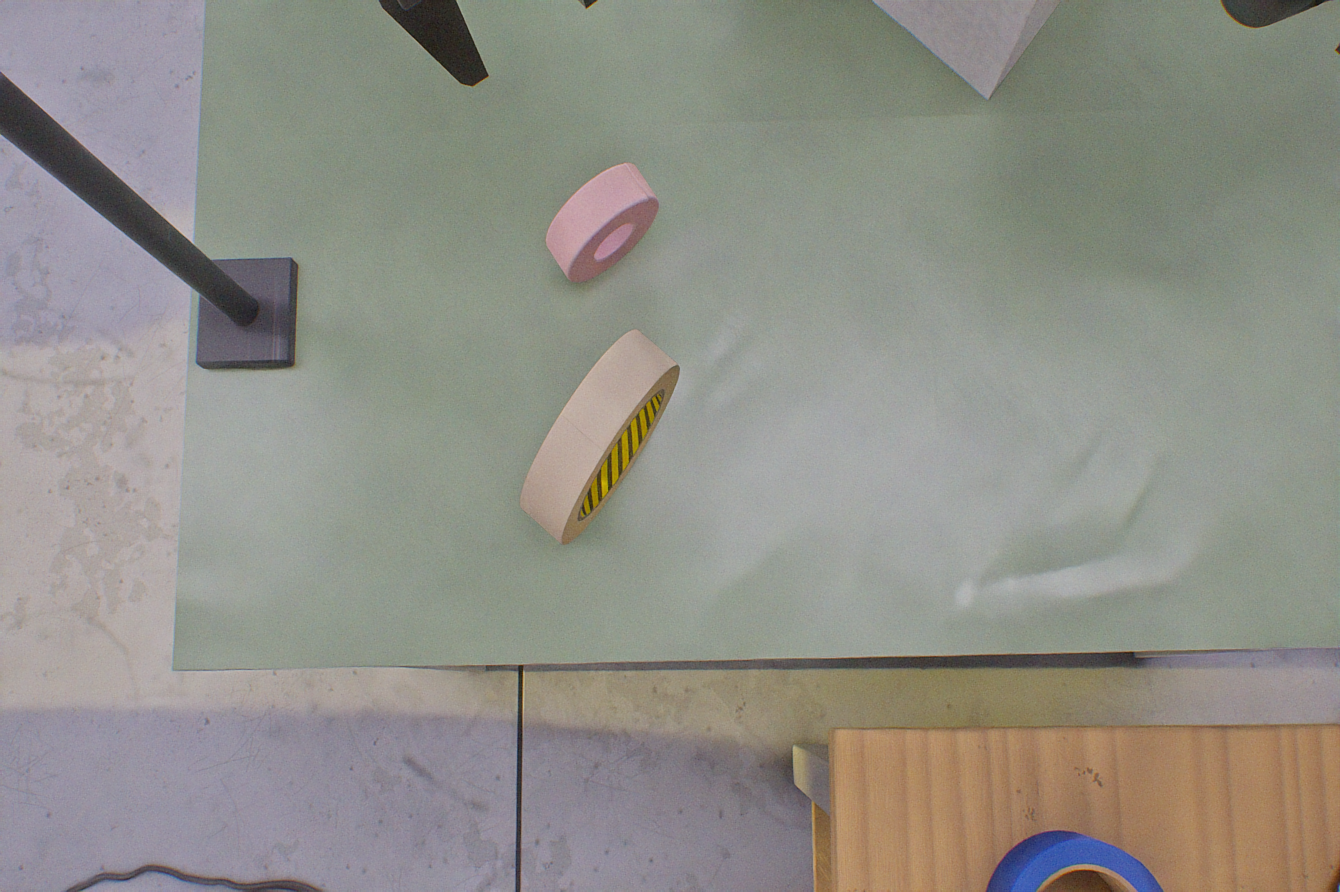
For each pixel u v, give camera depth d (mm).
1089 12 765
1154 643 701
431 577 719
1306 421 719
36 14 1744
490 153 761
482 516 724
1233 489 714
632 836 1537
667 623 711
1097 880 751
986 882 753
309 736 1568
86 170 529
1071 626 704
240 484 731
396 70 772
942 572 711
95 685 1586
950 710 1551
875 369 732
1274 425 719
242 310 716
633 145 759
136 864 1548
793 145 756
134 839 1553
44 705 1584
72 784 1567
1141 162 748
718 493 722
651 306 742
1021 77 759
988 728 770
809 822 1533
